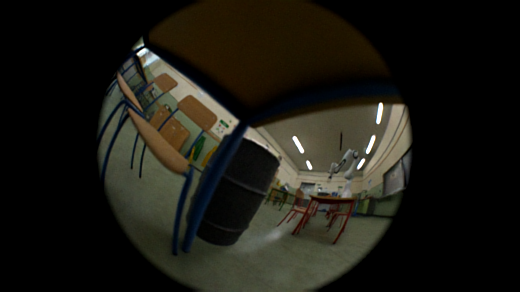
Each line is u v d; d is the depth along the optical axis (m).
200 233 0.213
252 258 0.147
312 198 0.793
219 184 0.370
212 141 2.854
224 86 0.220
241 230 0.322
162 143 0.205
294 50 0.064
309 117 2.523
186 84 1.970
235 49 0.094
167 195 0.341
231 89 0.225
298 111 0.199
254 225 0.755
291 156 5.541
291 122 3.196
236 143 0.254
